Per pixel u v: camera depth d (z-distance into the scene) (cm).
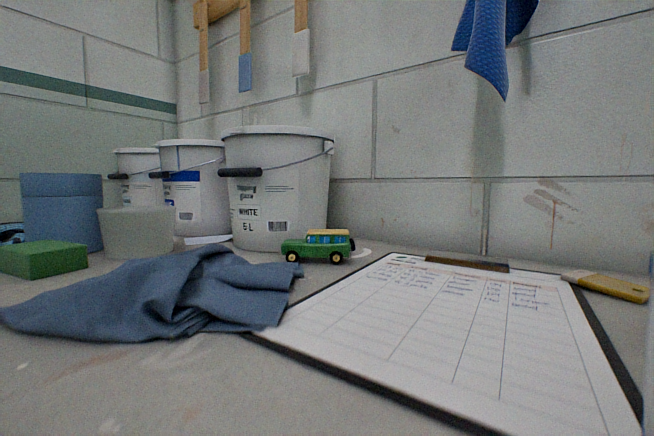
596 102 38.9
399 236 56.5
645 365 7.0
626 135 37.4
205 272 33.0
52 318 21.2
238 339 21.6
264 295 29.4
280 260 43.8
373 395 15.9
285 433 13.5
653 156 36.2
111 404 15.2
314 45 65.4
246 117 80.5
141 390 16.2
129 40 89.4
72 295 21.6
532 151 43.3
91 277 35.7
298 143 47.0
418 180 53.6
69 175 44.6
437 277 34.3
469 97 47.8
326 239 41.2
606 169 38.8
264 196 47.3
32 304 26.4
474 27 38.7
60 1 76.5
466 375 16.8
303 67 61.3
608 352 19.4
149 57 94.1
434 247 52.7
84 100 81.5
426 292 29.6
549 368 17.4
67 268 37.4
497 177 46.2
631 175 37.4
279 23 71.2
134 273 23.5
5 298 29.2
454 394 15.3
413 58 52.7
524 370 17.2
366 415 14.5
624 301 28.7
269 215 47.7
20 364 18.6
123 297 22.6
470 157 48.3
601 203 39.3
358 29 58.8
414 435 13.4
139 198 76.2
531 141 43.3
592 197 39.8
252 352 19.9
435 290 30.1
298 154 47.3
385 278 33.9
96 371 17.9
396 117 55.3
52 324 21.2
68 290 30.3
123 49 88.3
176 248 51.7
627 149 37.5
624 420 13.6
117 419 14.2
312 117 67.1
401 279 33.6
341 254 41.1
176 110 101.8
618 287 30.1
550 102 41.7
